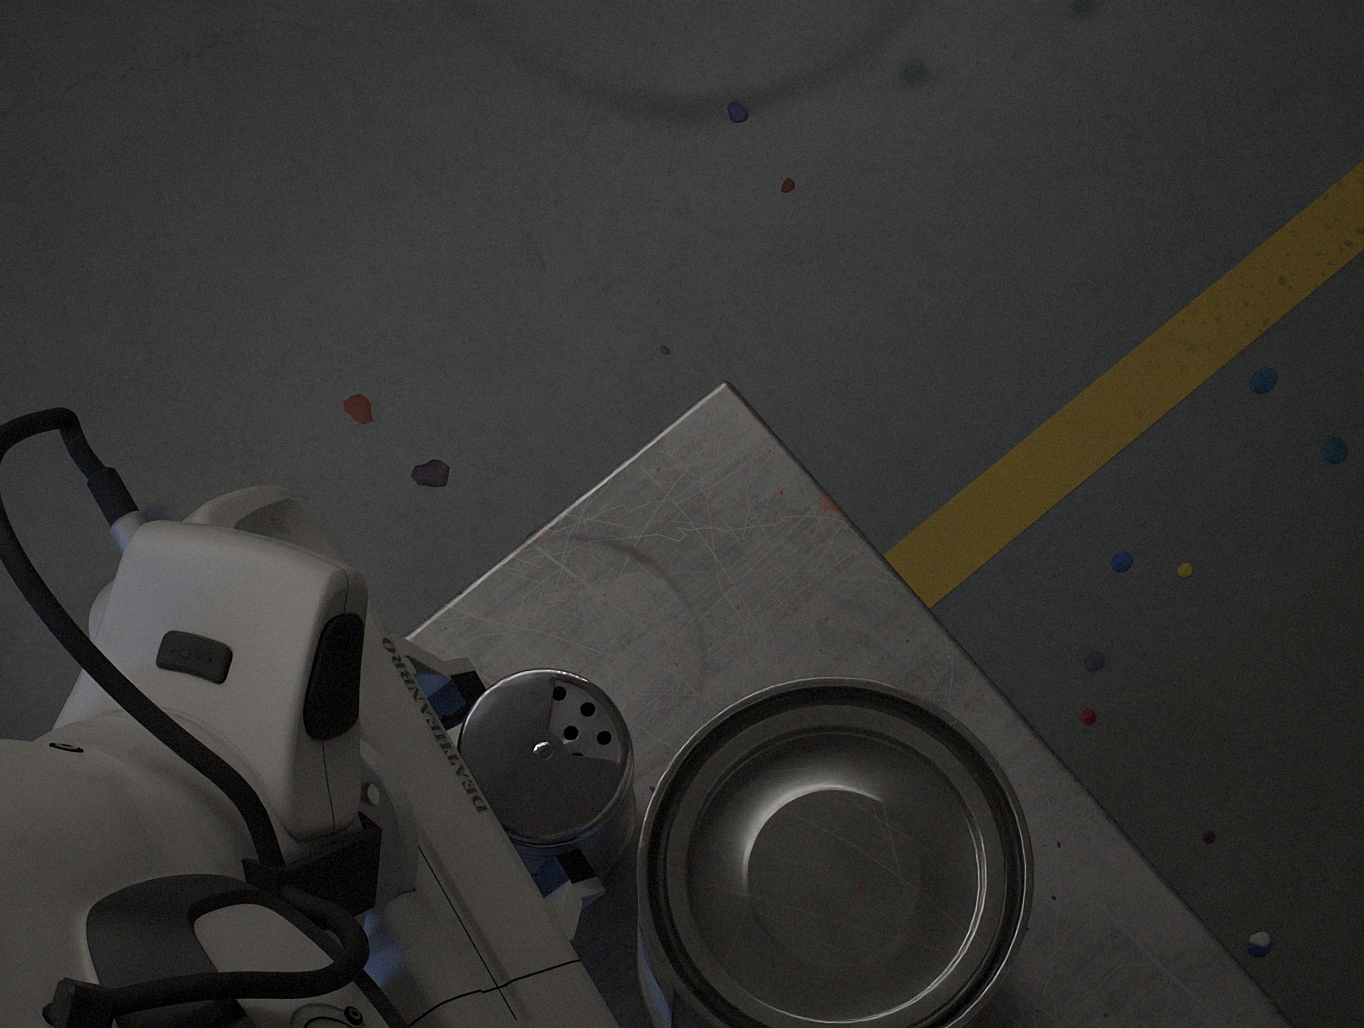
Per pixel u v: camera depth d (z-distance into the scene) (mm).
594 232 2196
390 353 2175
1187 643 2132
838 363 2176
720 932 1049
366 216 2197
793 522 1211
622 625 1201
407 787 1038
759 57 2227
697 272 2190
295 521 1071
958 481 2157
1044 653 2130
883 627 1202
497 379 2171
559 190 2203
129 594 967
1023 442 2163
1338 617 2137
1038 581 2141
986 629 2133
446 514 2149
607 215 2199
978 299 2187
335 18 2231
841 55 2228
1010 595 2139
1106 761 2113
